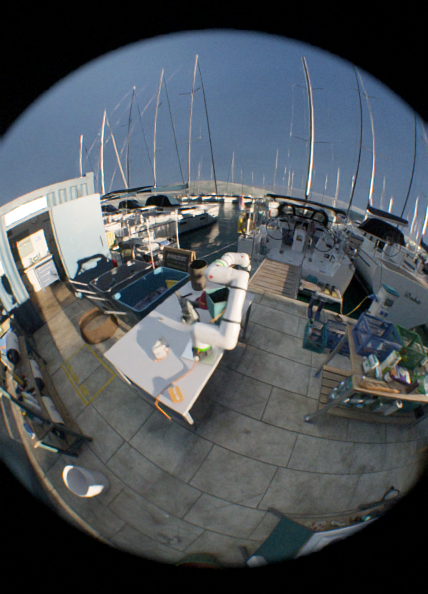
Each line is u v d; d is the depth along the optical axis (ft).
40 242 8.679
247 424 4.196
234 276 3.323
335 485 1.747
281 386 5.295
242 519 1.420
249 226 14.687
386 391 2.067
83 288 8.880
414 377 1.956
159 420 4.133
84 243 7.824
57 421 2.294
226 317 3.279
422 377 1.754
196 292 5.914
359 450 2.527
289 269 13.582
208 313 5.010
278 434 3.826
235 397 5.008
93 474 1.655
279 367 5.987
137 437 3.504
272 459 3.140
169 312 4.972
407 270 10.560
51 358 5.007
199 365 3.532
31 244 7.747
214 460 3.206
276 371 5.842
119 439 3.283
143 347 3.819
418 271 9.337
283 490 2.164
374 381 2.430
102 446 2.877
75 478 1.199
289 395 4.967
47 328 6.463
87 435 2.990
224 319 3.281
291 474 2.595
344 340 4.198
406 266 11.485
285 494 2.023
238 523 1.289
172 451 3.333
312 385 5.196
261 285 11.093
